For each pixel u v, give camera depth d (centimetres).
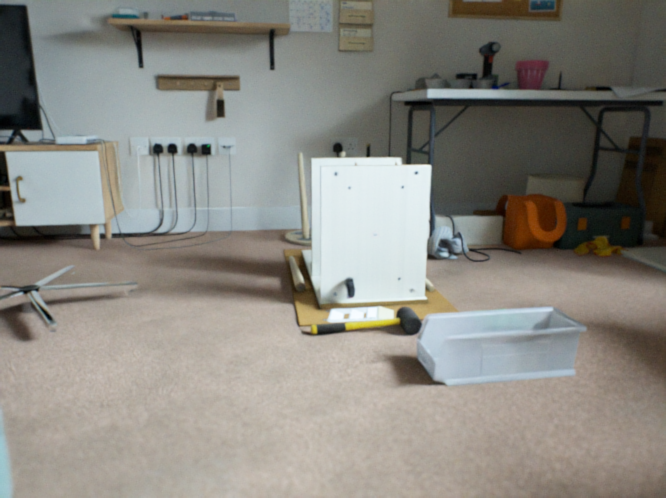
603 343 148.5
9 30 228.4
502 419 111.4
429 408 115.4
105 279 203.2
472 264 225.6
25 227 272.9
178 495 88.9
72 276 206.7
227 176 282.3
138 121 269.3
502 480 92.9
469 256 238.2
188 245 253.9
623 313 170.9
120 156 272.3
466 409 115.1
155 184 278.1
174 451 100.4
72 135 240.9
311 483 91.9
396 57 279.4
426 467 96.2
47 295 170.4
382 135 288.6
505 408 115.6
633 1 289.8
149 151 273.7
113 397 119.3
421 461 97.8
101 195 236.1
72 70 259.3
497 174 303.3
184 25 240.4
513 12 281.4
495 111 294.1
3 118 236.5
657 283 201.4
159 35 260.9
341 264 171.8
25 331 154.9
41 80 258.5
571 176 289.0
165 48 262.7
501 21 282.5
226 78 268.6
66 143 229.5
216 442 103.2
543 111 298.0
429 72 283.8
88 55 258.7
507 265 224.3
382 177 166.6
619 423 110.1
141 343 147.2
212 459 98.1
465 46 283.1
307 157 285.8
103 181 239.2
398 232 171.9
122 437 104.7
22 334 152.8
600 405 116.9
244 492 89.7
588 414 113.4
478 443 103.3
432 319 134.2
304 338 150.9
